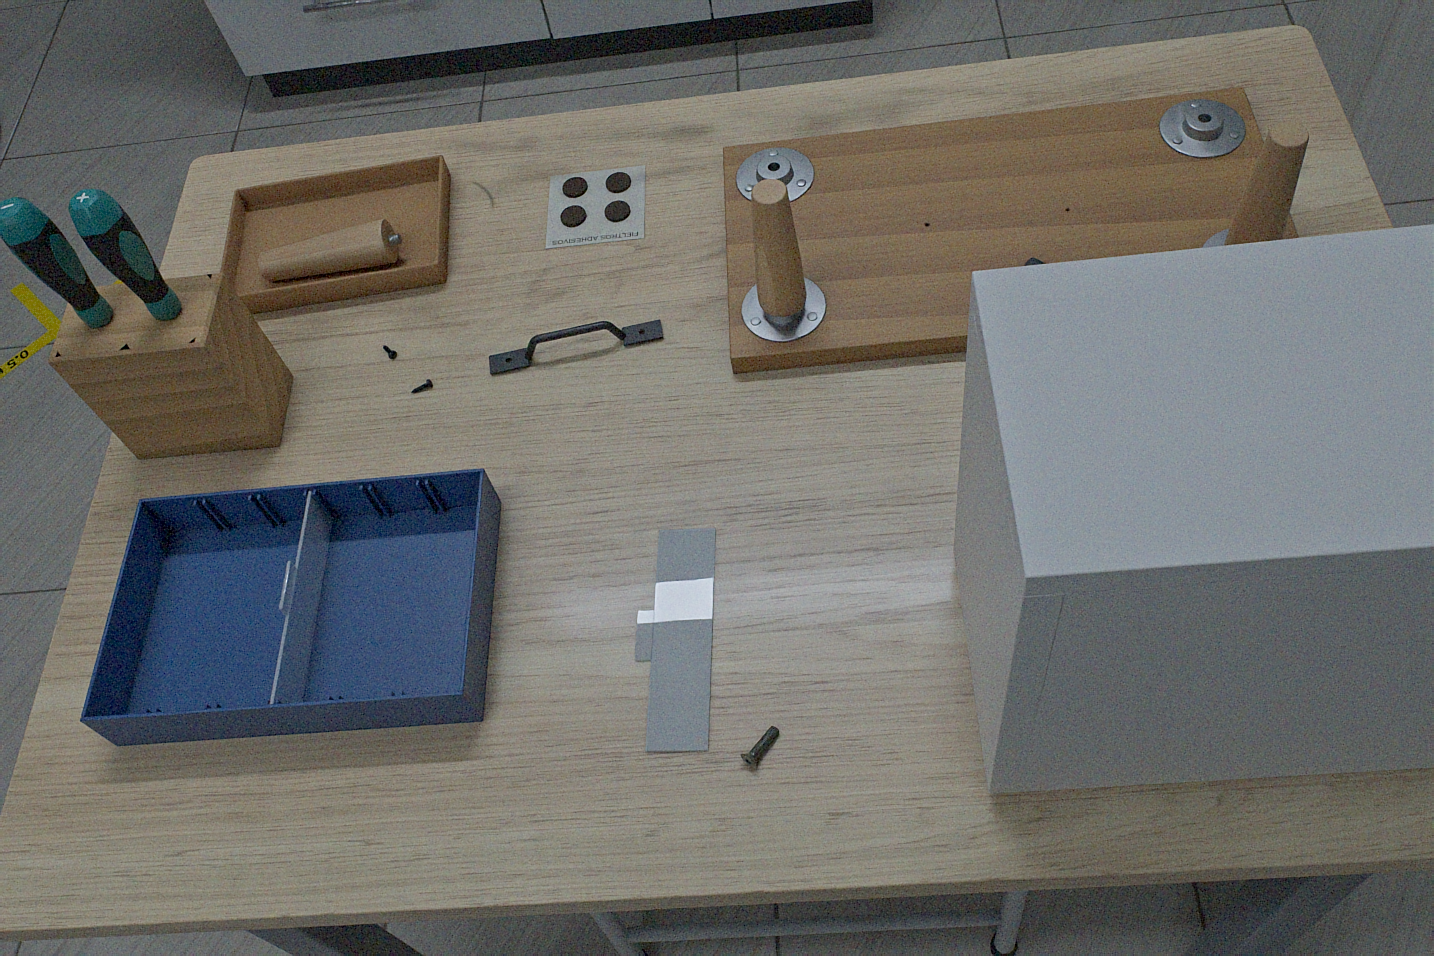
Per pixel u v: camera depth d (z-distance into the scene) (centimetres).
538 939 141.1
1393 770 65.0
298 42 211.9
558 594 77.5
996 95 95.7
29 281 210.9
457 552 79.8
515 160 99.1
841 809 67.9
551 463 82.9
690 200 94.1
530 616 76.9
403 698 70.4
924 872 65.5
